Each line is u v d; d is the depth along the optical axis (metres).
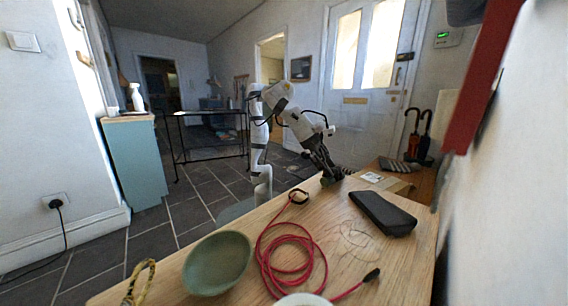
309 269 0.267
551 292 0.087
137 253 0.960
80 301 0.721
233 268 0.270
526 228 0.124
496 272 0.145
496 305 0.130
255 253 0.301
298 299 0.181
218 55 4.402
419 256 0.296
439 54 1.274
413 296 0.235
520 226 0.132
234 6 2.806
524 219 0.130
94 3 2.138
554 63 0.151
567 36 0.141
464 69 1.190
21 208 0.829
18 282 0.782
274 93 0.473
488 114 0.344
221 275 0.259
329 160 0.560
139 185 1.273
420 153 1.279
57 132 0.864
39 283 0.783
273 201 0.451
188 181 1.786
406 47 1.420
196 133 4.042
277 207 0.427
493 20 0.118
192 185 1.712
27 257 0.863
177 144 3.123
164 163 2.248
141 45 3.925
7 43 0.705
